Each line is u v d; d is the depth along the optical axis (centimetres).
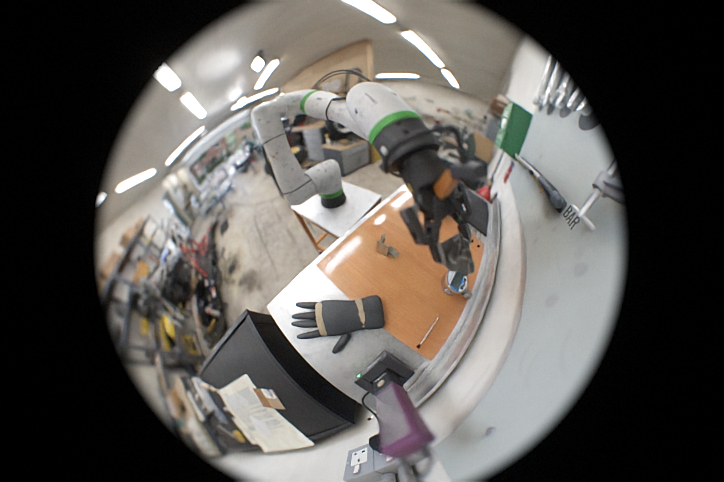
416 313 28.2
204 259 111.7
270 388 15.4
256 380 15.7
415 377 19.3
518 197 20.5
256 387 14.0
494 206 44.2
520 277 14.3
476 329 18.9
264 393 13.3
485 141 73.5
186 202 188.2
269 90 132.3
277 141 33.0
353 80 96.8
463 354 17.5
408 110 12.2
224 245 150.7
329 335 25.4
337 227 67.4
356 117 16.1
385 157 14.2
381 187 188.5
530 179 12.7
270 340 27.1
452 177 11.8
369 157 219.0
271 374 18.6
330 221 69.8
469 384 8.3
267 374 18.3
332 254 37.7
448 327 25.1
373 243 39.0
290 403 13.5
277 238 149.6
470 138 72.3
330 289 32.9
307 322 26.5
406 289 31.6
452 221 42.3
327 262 36.5
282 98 21.8
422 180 15.9
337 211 73.3
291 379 18.4
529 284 8.9
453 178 11.8
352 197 78.9
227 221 179.6
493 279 24.4
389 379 14.1
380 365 18.9
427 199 17.4
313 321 26.8
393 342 25.3
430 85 184.5
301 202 56.3
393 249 34.8
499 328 12.9
